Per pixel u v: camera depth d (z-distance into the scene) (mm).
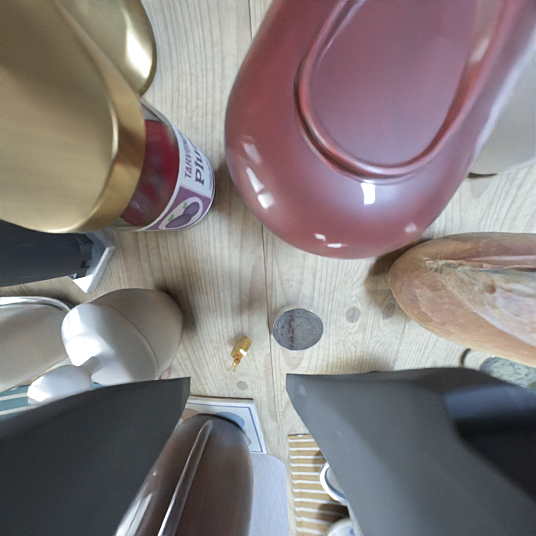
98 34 96
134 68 104
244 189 58
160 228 95
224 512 112
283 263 145
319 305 152
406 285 109
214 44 105
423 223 52
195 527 104
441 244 99
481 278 77
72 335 87
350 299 149
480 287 76
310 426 55
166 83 113
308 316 140
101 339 85
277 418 196
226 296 155
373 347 161
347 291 148
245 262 146
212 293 155
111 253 147
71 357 91
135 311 101
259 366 173
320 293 149
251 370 175
